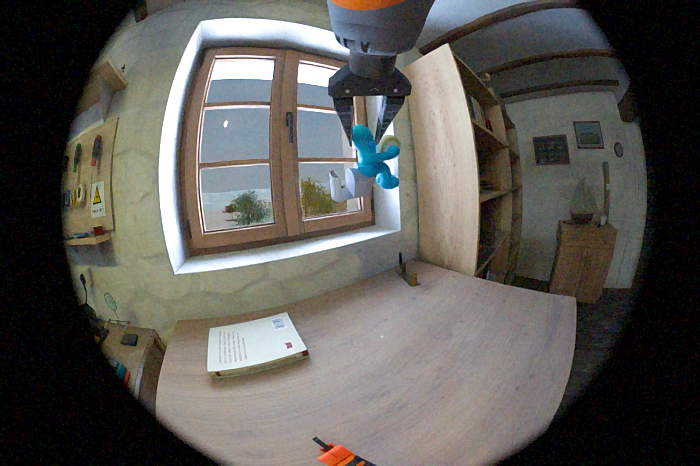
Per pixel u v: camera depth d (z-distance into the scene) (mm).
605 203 541
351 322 414
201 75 437
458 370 206
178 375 108
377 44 130
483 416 81
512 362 164
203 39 367
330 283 612
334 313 457
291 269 532
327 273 604
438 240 744
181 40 239
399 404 162
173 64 257
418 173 808
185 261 430
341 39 136
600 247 492
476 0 368
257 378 202
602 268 425
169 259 320
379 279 651
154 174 288
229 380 171
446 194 693
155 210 292
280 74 635
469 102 685
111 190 170
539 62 617
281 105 644
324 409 157
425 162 766
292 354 269
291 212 687
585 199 824
